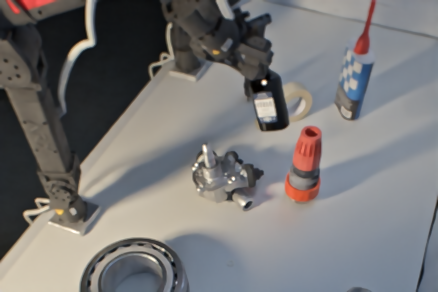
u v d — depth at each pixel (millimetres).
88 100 2231
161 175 962
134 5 2698
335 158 994
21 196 1898
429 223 901
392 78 1147
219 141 1019
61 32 2540
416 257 857
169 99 1094
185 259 849
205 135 1028
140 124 1046
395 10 1225
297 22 1279
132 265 802
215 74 1148
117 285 813
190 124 1047
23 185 1931
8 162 2002
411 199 934
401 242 876
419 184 956
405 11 1217
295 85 983
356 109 1026
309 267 843
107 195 930
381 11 1242
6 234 1793
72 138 2087
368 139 1027
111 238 873
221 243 869
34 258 847
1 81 559
